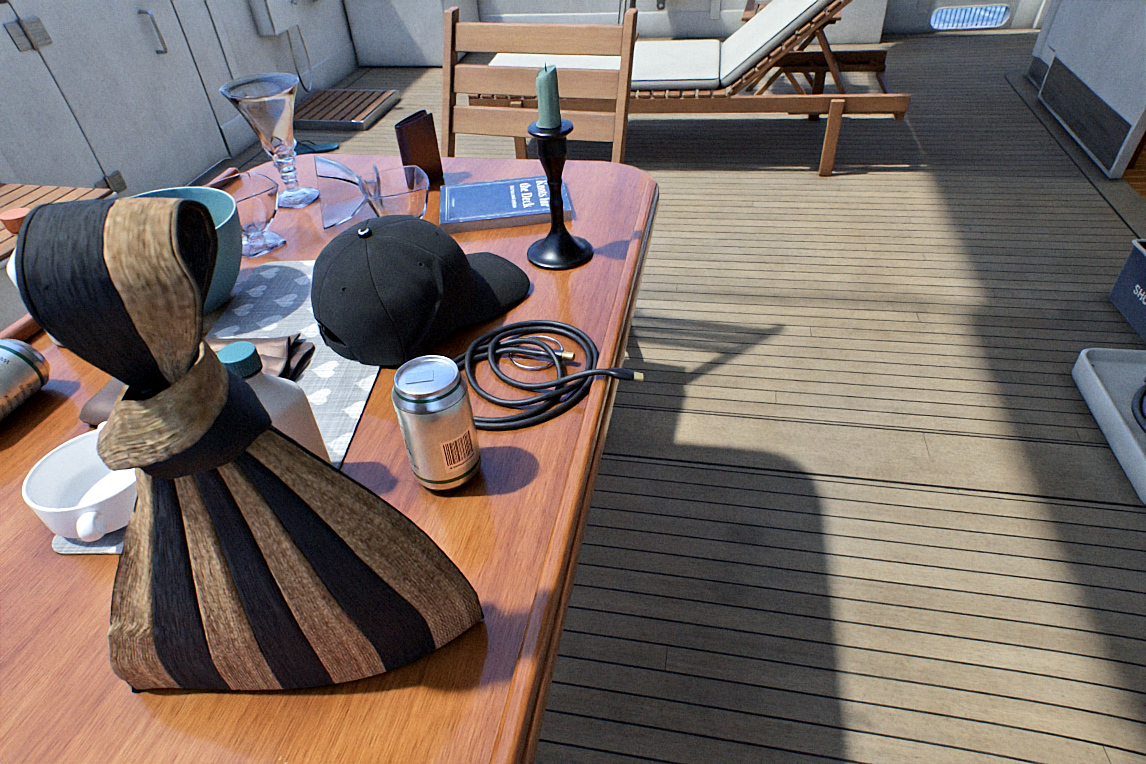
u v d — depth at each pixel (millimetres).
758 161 3070
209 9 3208
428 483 670
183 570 455
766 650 1348
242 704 536
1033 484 1620
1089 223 2495
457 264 847
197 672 523
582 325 889
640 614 1419
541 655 531
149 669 523
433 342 847
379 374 835
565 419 756
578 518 653
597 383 764
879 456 1710
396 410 629
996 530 1531
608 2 4563
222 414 391
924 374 1933
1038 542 1503
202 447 383
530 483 687
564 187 1166
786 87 3764
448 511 666
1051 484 1617
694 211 2752
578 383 788
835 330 2108
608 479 1700
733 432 1799
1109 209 2560
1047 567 1456
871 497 1617
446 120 1754
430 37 4294
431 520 659
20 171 2435
